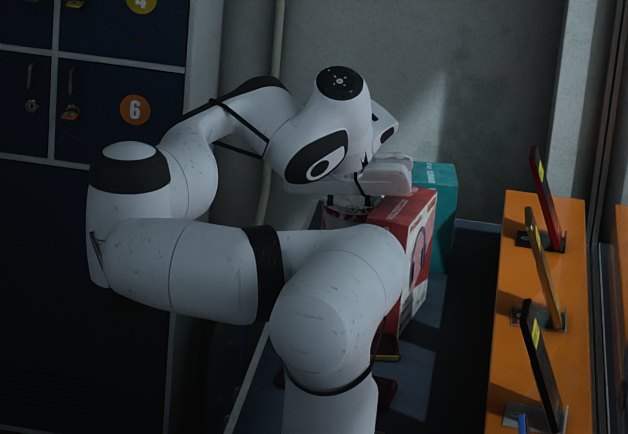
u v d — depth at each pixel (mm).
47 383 3090
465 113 3123
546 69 3076
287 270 1920
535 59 3074
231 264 1887
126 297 2030
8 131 2967
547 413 2080
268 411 2307
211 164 2223
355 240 1908
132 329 3033
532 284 2517
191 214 2202
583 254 2639
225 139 3212
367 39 3115
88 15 2885
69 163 2966
